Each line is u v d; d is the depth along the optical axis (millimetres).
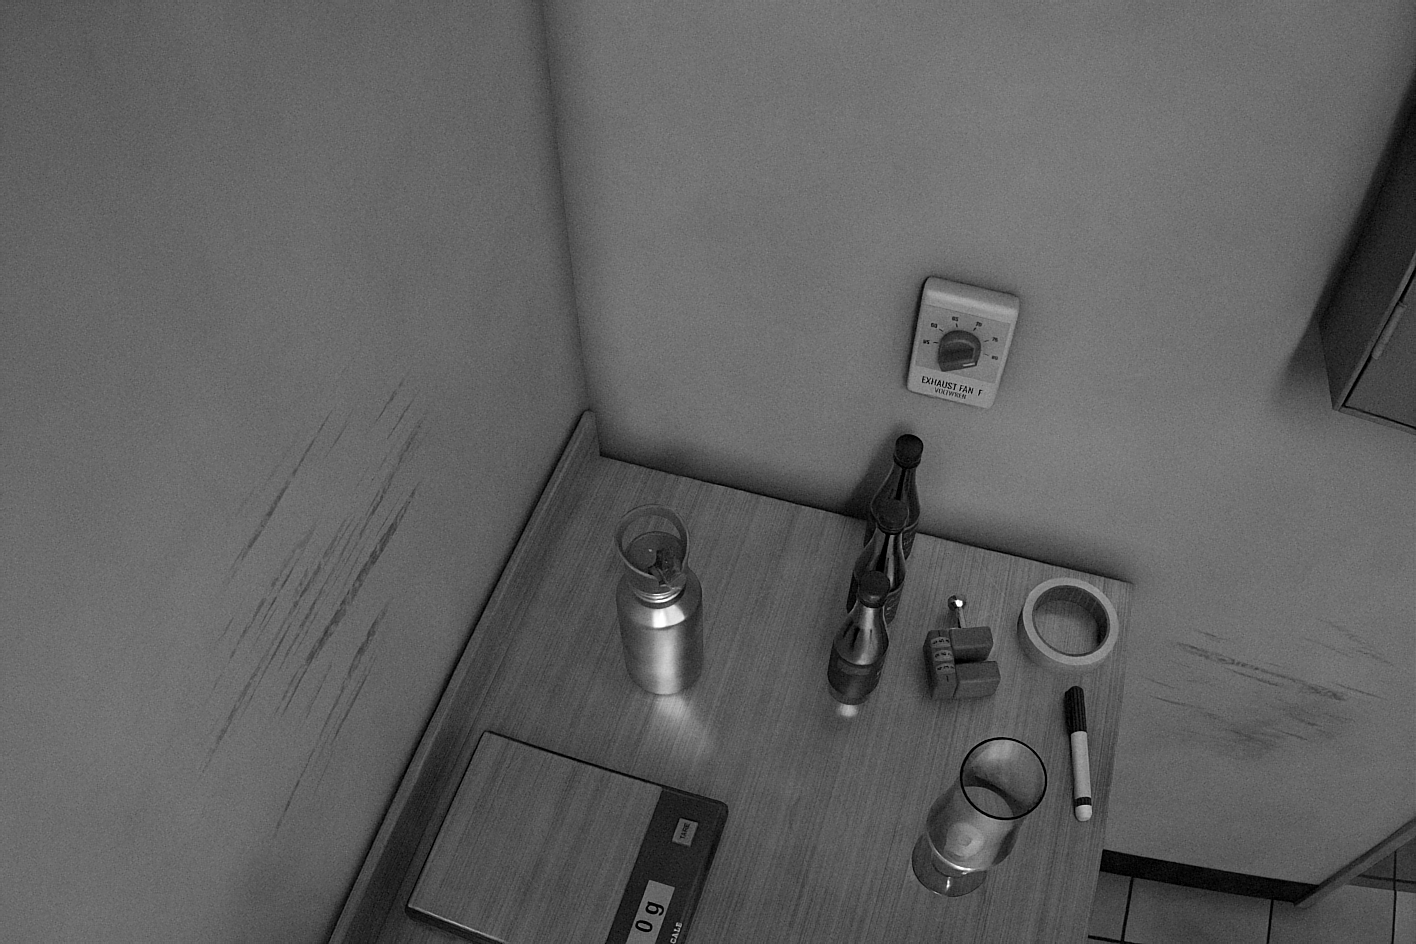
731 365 997
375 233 615
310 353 579
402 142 615
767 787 894
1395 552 886
